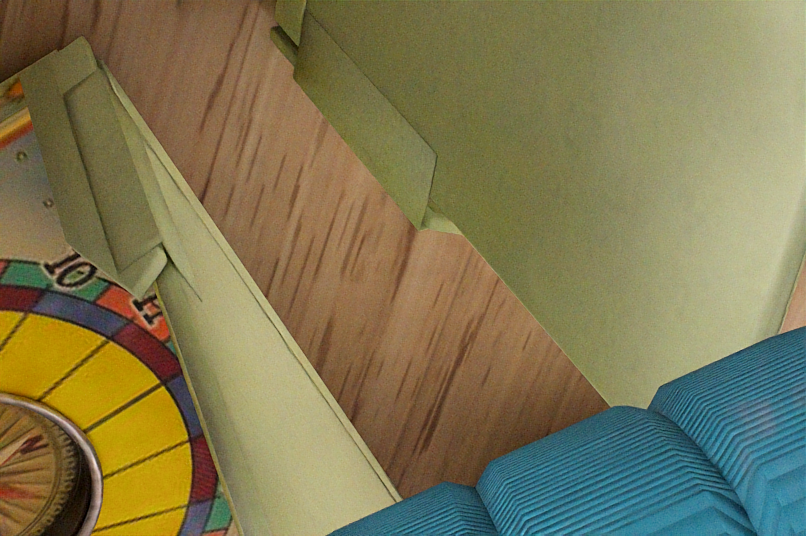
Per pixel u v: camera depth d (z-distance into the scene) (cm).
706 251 12.4
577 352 14.1
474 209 15.6
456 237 23.3
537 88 14.4
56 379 21.1
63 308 20.6
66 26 19.5
